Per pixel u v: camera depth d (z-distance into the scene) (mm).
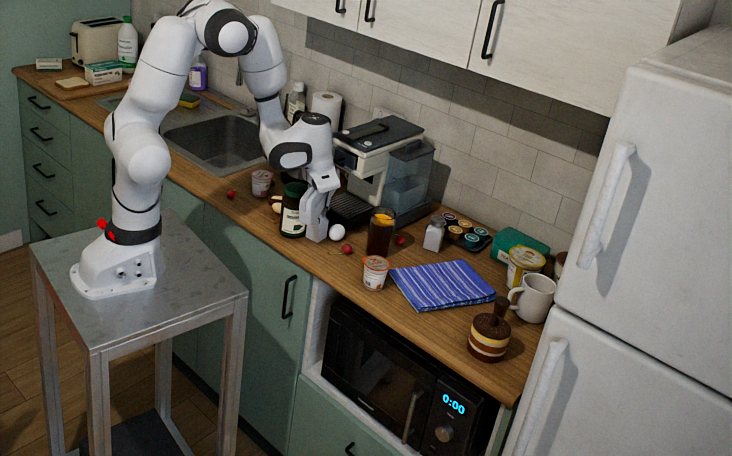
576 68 1373
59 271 1549
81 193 2646
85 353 1360
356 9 1748
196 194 2018
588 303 1117
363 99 2227
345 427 1799
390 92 2138
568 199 1793
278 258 1835
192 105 2599
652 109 972
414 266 1740
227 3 1403
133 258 1500
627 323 1075
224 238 2002
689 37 1210
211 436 2265
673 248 996
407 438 1669
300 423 1944
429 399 1583
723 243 943
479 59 1526
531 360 1473
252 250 1914
